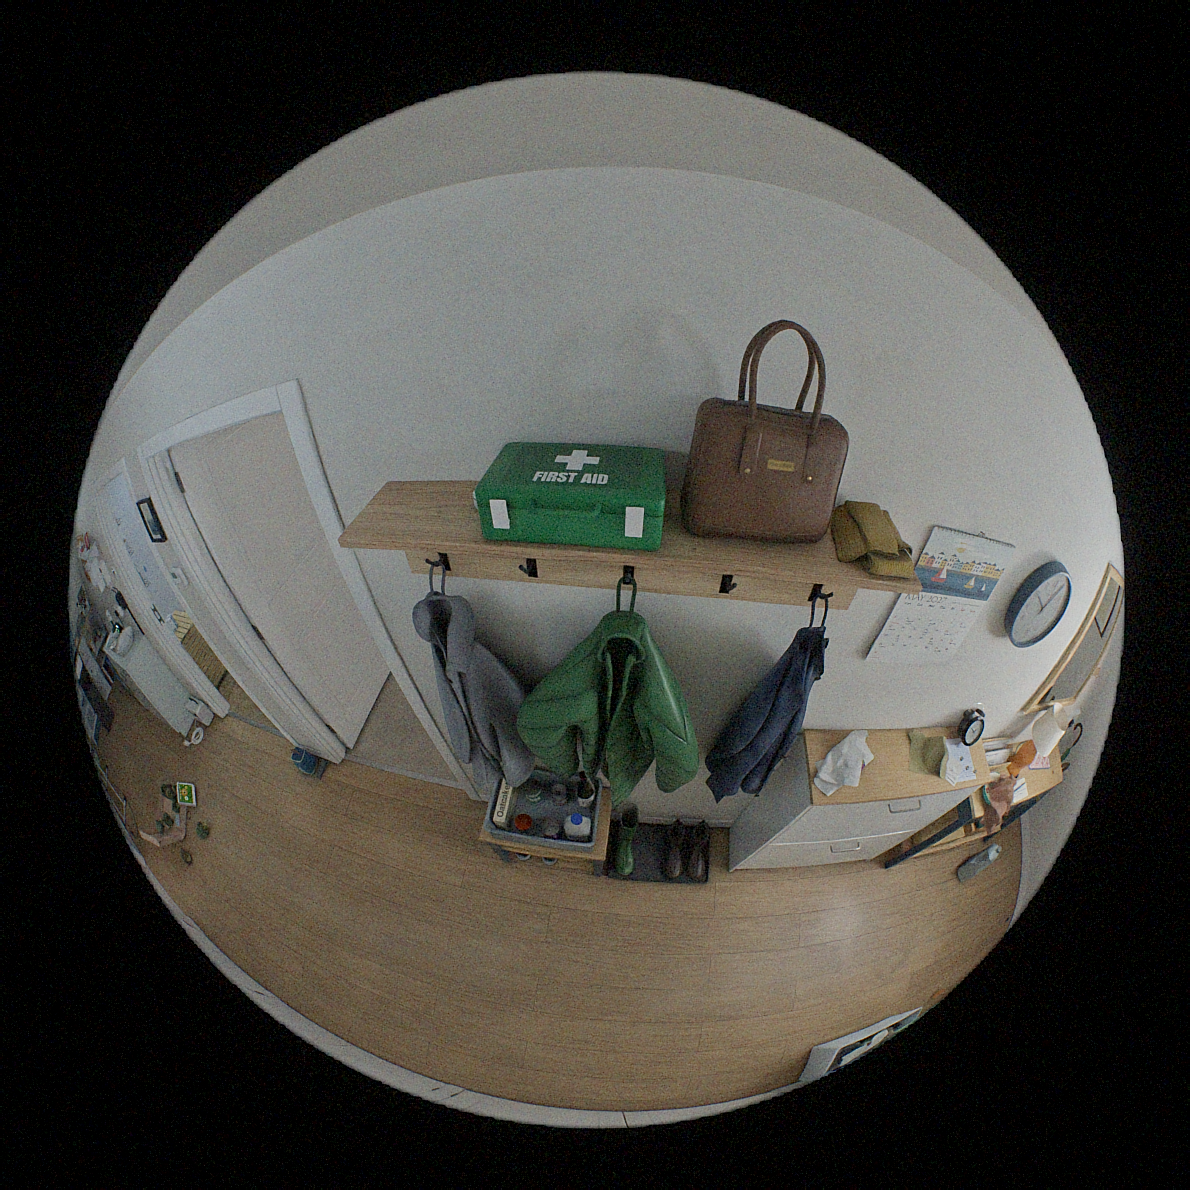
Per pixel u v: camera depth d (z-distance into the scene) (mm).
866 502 684
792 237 432
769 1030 1128
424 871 1789
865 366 549
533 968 1471
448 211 453
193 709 2113
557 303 567
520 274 535
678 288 529
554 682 975
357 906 1592
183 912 1028
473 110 134
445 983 1366
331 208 324
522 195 437
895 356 521
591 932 1614
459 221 468
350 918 1534
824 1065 667
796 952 1442
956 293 390
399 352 635
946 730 1199
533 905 1707
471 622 945
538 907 1701
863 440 640
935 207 142
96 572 1336
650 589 924
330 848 1800
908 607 866
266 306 540
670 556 638
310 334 599
